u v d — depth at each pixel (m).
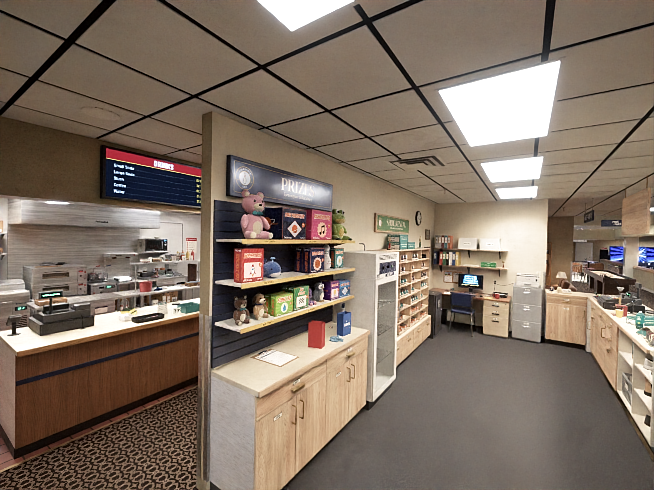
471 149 2.814
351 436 2.789
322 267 2.793
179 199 3.362
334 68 1.524
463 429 2.929
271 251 2.564
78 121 2.322
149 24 1.233
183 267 7.807
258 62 1.484
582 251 20.689
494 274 6.379
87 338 2.730
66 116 2.227
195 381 3.736
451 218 6.865
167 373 3.399
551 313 5.411
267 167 2.458
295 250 2.736
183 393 3.483
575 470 2.431
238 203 2.258
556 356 4.871
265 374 2.081
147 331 3.206
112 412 2.987
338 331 2.959
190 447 2.599
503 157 3.057
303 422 2.263
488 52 1.367
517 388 3.775
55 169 2.515
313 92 1.779
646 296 10.765
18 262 5.257
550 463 2.502
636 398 3.048
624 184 4.292
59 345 2.567
